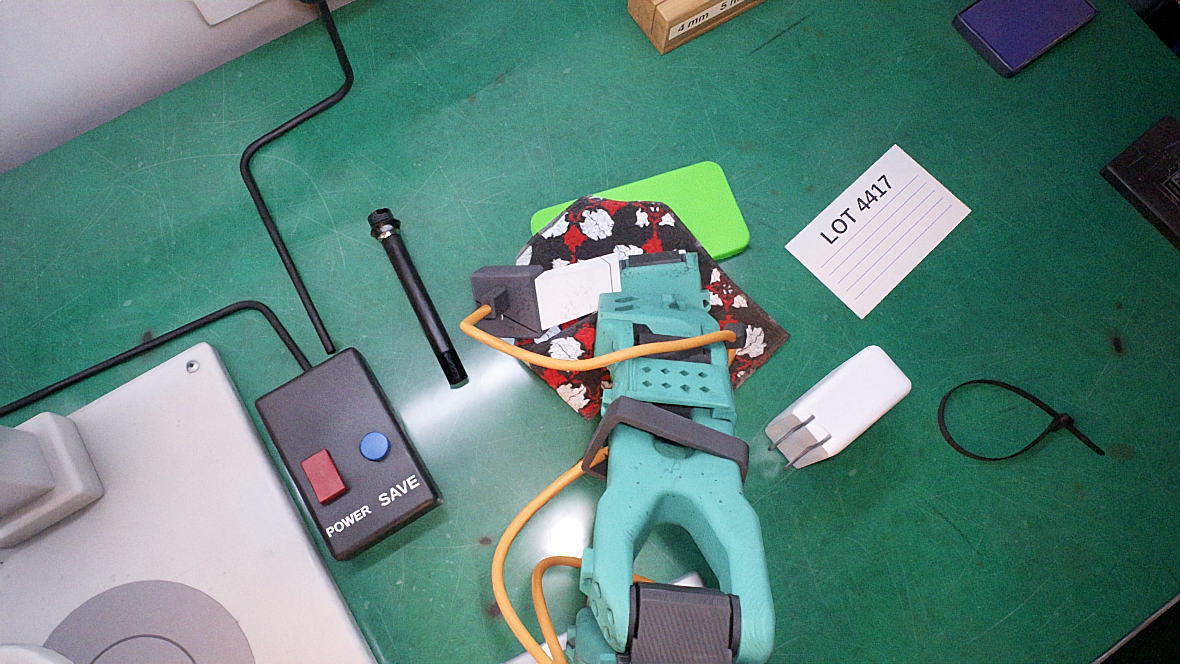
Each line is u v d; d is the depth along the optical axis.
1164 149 0.579
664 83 0.599
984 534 0.507
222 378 0.508
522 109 0.590
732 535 0.270
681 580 0.481
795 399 0.530
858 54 0.610
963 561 0.502
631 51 0.606
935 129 0.592
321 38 0.605
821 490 0.513
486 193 0.569
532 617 0.487
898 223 0.566
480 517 0.504
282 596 0.469
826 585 0.496
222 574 0.472
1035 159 0.586
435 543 0.499
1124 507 0.513
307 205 0.564
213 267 0.549
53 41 0.518
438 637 0.483
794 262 0.559
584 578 0.262
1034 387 0.536
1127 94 0.605
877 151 0.585
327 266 0.551
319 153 0.576
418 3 0.615
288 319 0.539
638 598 0.251
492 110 0.589
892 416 0.528
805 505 0.510
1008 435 0.526
